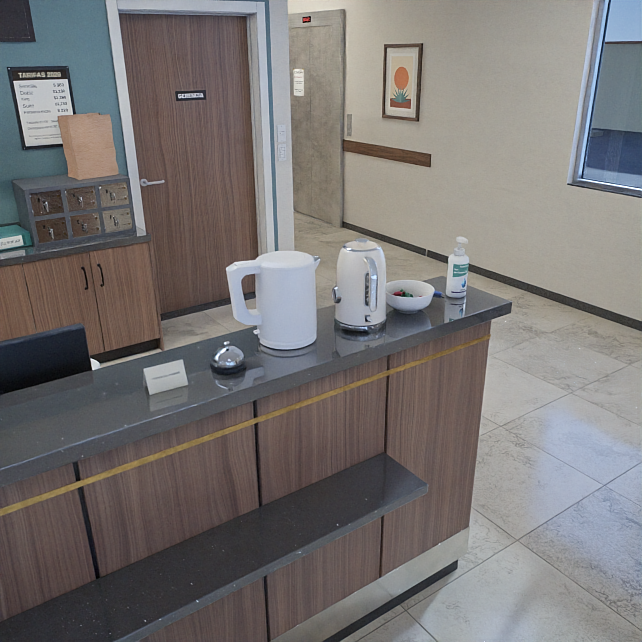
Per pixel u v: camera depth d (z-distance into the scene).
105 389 1.424
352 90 6.338
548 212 4.769
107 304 3.838
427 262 5.829
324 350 1.597
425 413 1.909
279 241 4.991
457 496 2.164
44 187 3.510
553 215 4.739
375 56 5.942
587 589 2.290
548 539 2.525
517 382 3.715
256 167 4.748
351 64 6.256
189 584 1.398
